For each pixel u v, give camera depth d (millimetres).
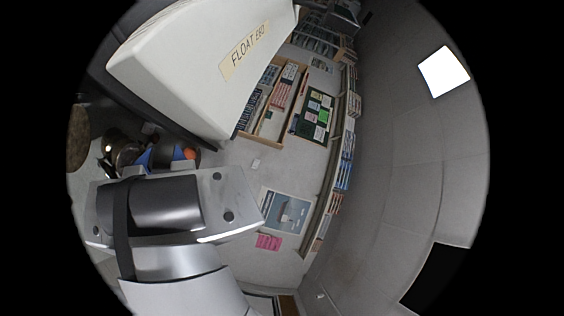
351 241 1112
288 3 106
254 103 1545
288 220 1632
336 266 1090
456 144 239
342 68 2073
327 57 2141
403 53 694
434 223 316
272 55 172
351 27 101
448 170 311
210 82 80
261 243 1540
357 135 1751
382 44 1096
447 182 303
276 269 1499
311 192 1724
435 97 412
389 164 1003
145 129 153
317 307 815
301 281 1503
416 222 487
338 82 2078
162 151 226
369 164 1328
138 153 94
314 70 2039
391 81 1049
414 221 510
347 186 1481
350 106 1665
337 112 1959
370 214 1040
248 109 1528
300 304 1056
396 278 357
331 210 1496
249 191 77
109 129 66
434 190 415
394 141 985
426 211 433
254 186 1639
